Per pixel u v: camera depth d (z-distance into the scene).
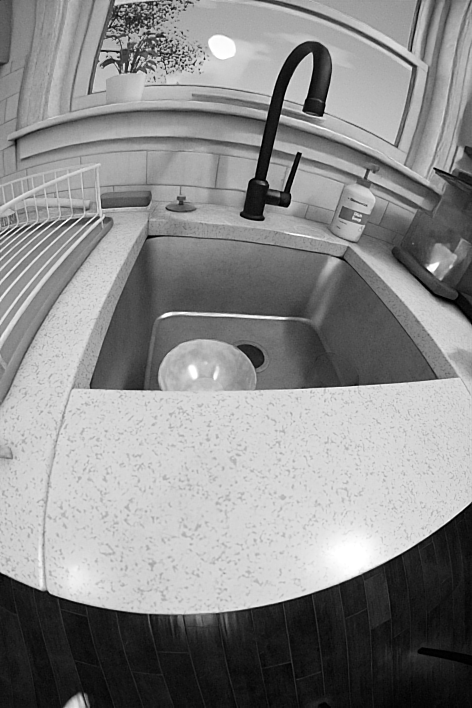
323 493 0.123
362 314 0.421
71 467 0.108
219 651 0.412
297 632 0.489
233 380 0.408
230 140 0.381
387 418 0.166
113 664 0.245
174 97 0.335
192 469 0.123
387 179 0.447
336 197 0.494
